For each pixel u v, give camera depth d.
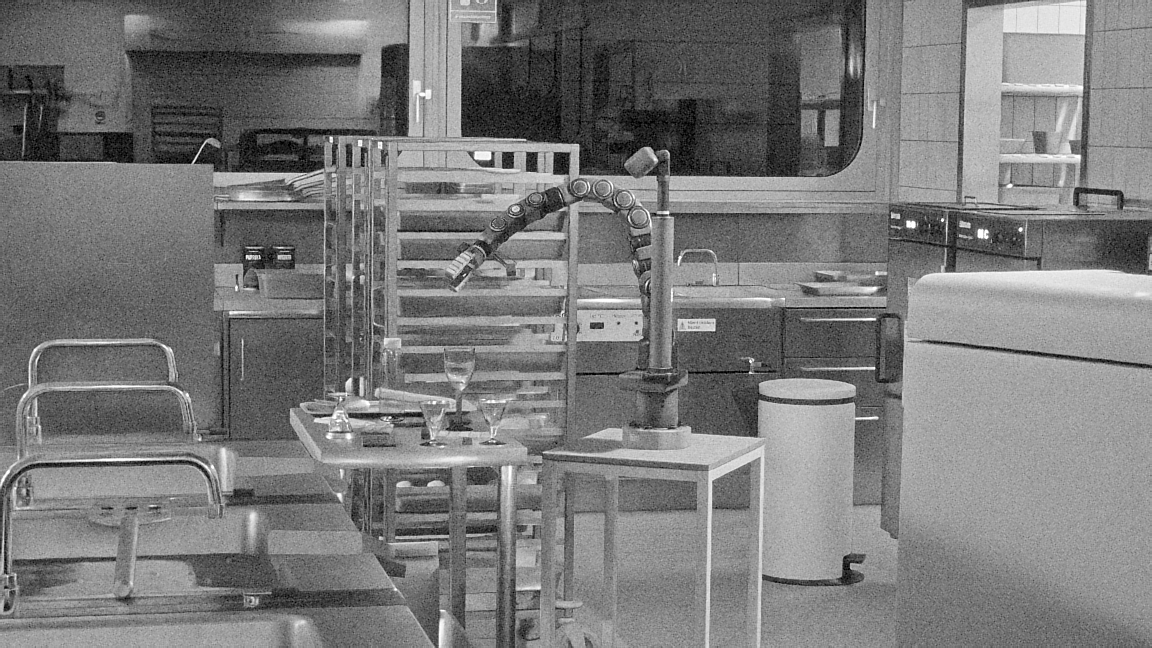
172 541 3.963
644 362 5.235
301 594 3.278
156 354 4.810
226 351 8.525
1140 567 4.093
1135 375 4.088
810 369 9.011
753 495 5.427
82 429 4.791
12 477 3.099
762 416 7.721
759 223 9.670
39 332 4.751
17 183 4.710
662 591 7.531
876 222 9.790
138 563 3.887
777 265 9.682
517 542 6.394
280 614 3.146
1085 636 4.196
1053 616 4.254
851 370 9.100
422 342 6.595
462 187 9.040
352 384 7.058
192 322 4.821
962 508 4.423
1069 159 9.308
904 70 9.719
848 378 9.100
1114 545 4.137
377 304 6.570
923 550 4.508
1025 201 9.346
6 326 4.734
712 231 9.626
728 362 8.987
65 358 4.768
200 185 4.796
